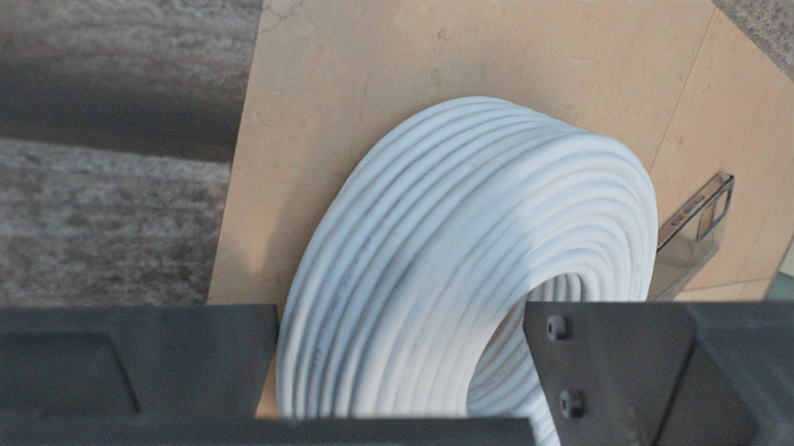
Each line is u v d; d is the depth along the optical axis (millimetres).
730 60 330
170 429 53
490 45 191
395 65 167
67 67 113
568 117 239
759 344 67
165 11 121
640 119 284
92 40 114
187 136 135
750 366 64
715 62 317
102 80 118
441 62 179
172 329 87
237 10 131
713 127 352
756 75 367
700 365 67
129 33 118
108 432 53
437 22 172
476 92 195
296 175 159
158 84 126
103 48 116
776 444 58
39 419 54
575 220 167
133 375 74
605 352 98
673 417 74
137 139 127
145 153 130
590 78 239
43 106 113
